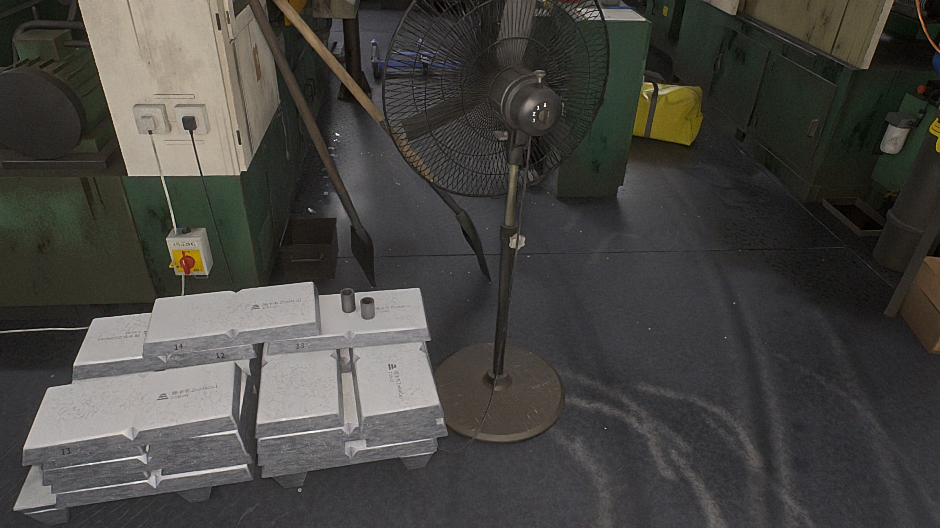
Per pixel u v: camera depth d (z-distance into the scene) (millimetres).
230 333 1722
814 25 3355
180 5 1777
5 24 2720
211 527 1661
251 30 2180
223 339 1716
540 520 1716
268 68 2433
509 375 2118
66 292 2261
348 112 4287
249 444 1645
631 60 2974
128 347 1714
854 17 3053
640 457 1910
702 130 4259
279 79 2888
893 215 2804
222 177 2072
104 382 1601
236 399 1601
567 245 2933
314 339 1784
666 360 2285
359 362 1767
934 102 2953
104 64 1844
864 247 3024
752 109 3887
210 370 1652
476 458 1883
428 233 2976
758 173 3701
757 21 3853
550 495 1784
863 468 1907
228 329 1723
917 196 2678
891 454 1957
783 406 2113
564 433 1978
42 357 2174
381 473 1825
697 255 2903
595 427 2004
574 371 2218
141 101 1912
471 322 2426
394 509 1727
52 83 1892
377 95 4604
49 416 1501
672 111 3905
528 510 1741
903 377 2257
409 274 2684
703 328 2450
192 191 2089
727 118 4213
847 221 3183
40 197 2055
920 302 2454
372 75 5003
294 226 2729
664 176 3615
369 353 1802
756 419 2059
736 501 1791
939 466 1925
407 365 1764
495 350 2014
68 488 1538
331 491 1768
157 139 1981
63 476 1501
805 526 1732
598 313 2505
